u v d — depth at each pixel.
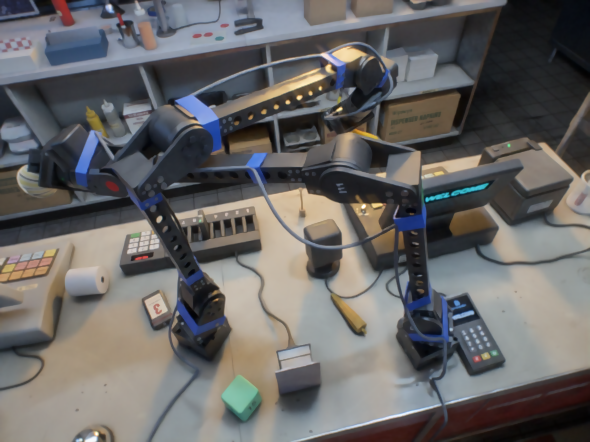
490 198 0.981
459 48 2.434
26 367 0.935
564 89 3.093
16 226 2.495
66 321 1.007
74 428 0.841
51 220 2.516
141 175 0.550
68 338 0.976
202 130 0.555
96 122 2.097
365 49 2.319
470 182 0.852
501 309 0.957
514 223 1.110
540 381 0.851
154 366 0.917
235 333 0.958
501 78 3.245
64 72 1.809
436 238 1.018
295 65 2.303
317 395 0.854
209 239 1.087
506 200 1.095
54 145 0.654
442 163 1.298
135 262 1.053
